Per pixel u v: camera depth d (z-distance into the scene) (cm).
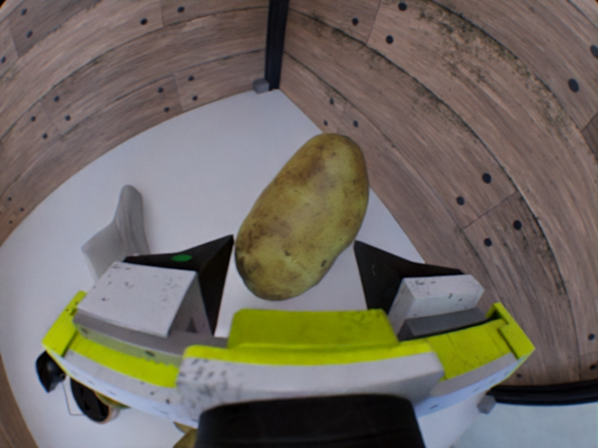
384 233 37.1
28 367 14.2
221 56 36.3
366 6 19.6
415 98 23.5
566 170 10.3
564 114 8.1
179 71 33.8
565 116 8.1
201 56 33.8
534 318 17.8
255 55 40.4
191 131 41.1
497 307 7.3
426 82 20.8
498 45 10.5
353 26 23.6
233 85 44.8
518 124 13.6
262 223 11.3
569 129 8.3
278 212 11.2
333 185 10.8
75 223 29.5
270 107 46.4
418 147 27.3
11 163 16.3
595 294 8.1
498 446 39.5
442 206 28.2
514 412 33.9
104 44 18.4
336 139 11.0
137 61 26.1
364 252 12.1
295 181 11.4
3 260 20.2
